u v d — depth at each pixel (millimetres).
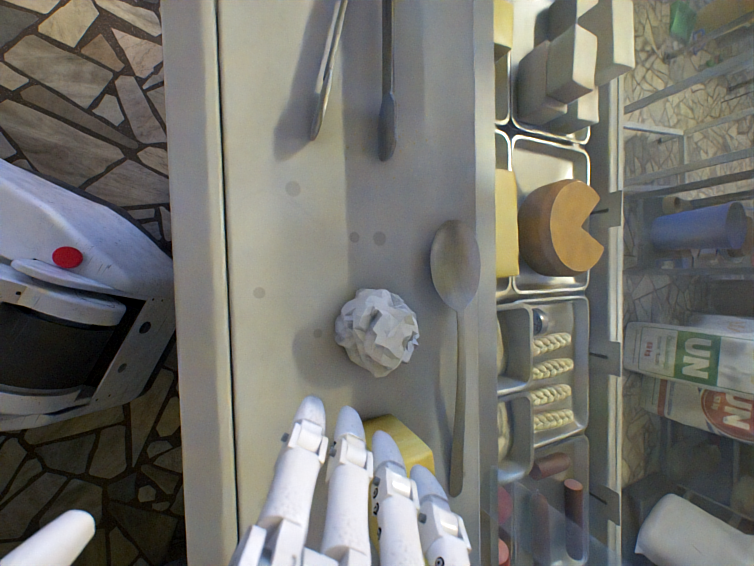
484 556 349
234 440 244
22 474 833
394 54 241
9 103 805
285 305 235
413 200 279
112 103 892
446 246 288
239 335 222
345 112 250
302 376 241
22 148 818
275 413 233
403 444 221
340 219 251
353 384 259
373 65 260
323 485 250
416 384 285
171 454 973
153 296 703
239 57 218
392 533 99
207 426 215
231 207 218
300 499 89
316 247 243
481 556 347
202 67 208
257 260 226
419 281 283
